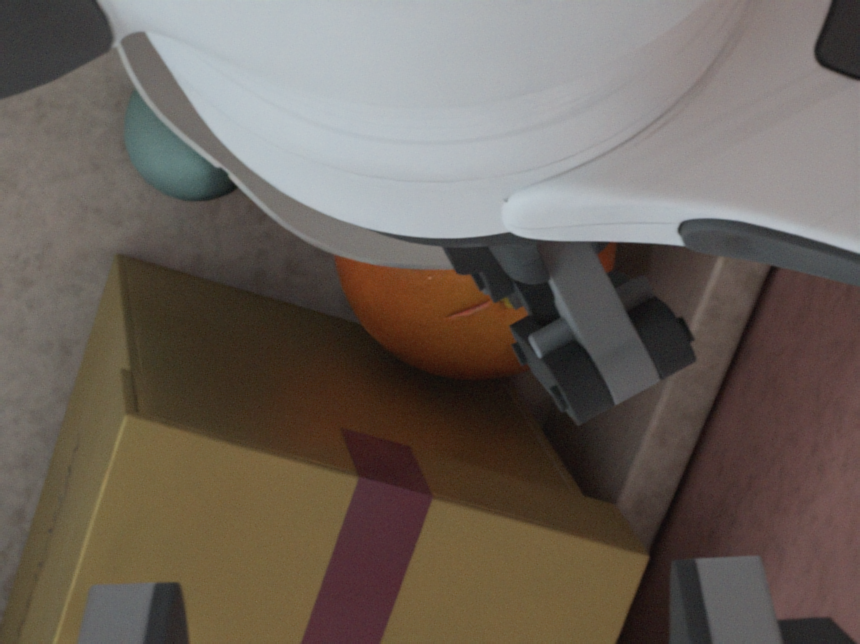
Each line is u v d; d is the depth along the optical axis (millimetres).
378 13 197
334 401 575
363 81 220
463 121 256
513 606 523
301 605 514
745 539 560
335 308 662
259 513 506
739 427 586
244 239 652
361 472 510
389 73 216
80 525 516
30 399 655
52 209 640
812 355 557
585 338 396
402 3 194
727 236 299
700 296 591
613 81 259
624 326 396
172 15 219
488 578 520
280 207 549
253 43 216
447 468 537
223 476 502
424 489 514
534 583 522
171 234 648
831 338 549
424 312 594
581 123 265
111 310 614
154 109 565
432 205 291
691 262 605
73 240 644
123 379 518
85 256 646
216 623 512
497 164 268
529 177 279
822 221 290
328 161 272
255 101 265
